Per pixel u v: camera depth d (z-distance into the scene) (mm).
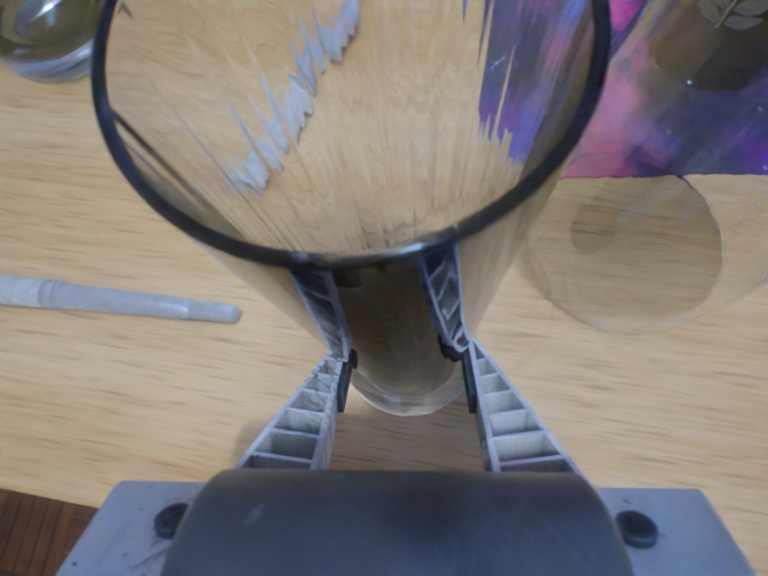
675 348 219
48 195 266
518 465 128
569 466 127
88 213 261
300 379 229
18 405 236
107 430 230
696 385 214
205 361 235
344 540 62
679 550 81
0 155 275
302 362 231
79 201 263
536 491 68
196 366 234
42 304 238
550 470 130
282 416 149
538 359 222
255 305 240
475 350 184
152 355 237
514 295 231
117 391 234
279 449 144
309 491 69
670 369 217
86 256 254
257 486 70
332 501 67
